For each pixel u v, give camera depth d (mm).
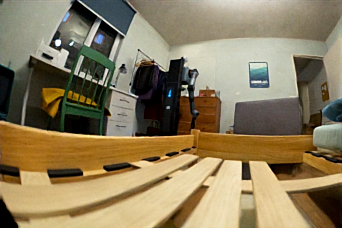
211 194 208
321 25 1756
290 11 1765
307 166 1073
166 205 157
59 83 924
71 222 51
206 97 2341
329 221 207
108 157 296
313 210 342
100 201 120
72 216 199
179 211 484
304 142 689
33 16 427
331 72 1872
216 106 2268
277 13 1917
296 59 3278
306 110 3416
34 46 586
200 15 2320
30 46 529
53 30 840
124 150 357
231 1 1891
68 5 925
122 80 2074
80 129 995
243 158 802
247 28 2522
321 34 1992
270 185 234
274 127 1093
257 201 173
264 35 2632
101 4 1376
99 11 1385
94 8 1283
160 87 2372
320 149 561
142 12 2209
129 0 1848
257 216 130
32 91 589
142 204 145
